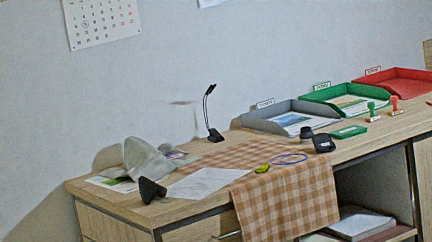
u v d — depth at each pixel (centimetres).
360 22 457.7
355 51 458.2
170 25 408.9
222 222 352.6
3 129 378.4
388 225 403.9
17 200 384.7
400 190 406.6
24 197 386.0
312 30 444.7
